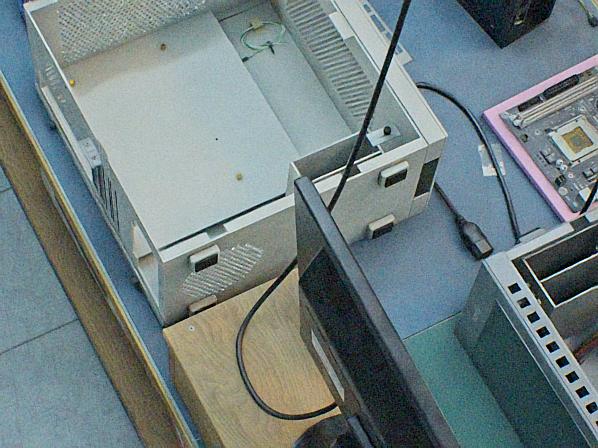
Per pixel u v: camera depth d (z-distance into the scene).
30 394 2.589
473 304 1.733
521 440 1.769
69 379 2.606
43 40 1.779
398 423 1.319
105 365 2.443
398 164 1.740
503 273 1.651
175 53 1.976
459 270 1.874
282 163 1.907
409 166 1.767
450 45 2.034
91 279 2.511
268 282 1.708
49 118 1.941
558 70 2.026
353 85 1.880
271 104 1.970
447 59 2.023
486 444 1.768
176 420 1.767
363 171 1.721
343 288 1.352
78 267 2.520
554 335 1.620
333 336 1.377
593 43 2.050
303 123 1.959
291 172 1.784
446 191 1.926
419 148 1.740
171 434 2.392
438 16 2.055
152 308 1.821
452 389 1.798
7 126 2.640
